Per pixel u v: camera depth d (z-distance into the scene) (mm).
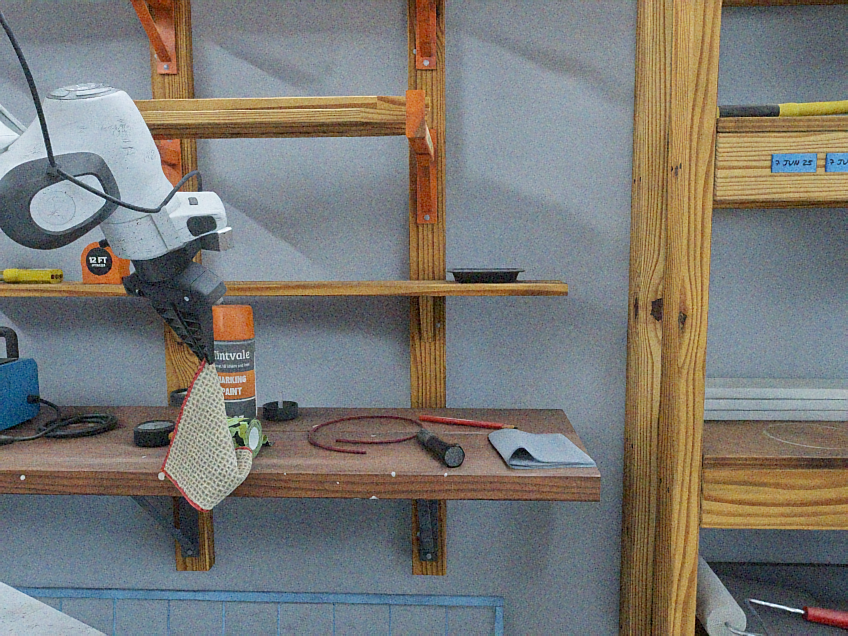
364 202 1272
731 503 991
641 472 1214
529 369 1294
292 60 1248
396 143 1256
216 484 885
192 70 1251
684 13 946
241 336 1082
